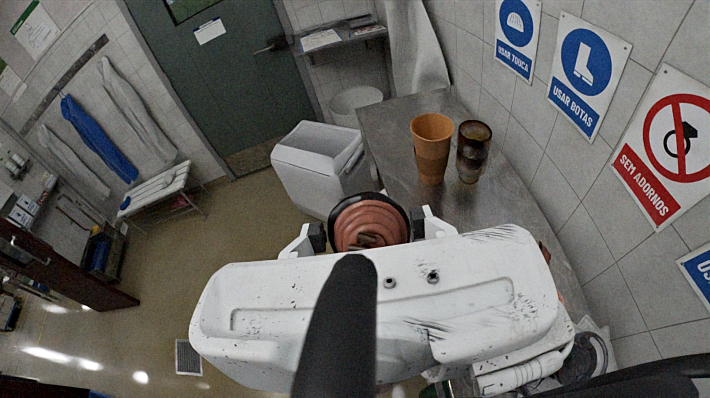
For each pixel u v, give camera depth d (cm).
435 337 9.1
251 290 13.5
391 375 10.3
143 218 235.4
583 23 21.8
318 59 159.5
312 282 13.3
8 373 125.5
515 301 9.2
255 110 180.1
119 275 193.8
